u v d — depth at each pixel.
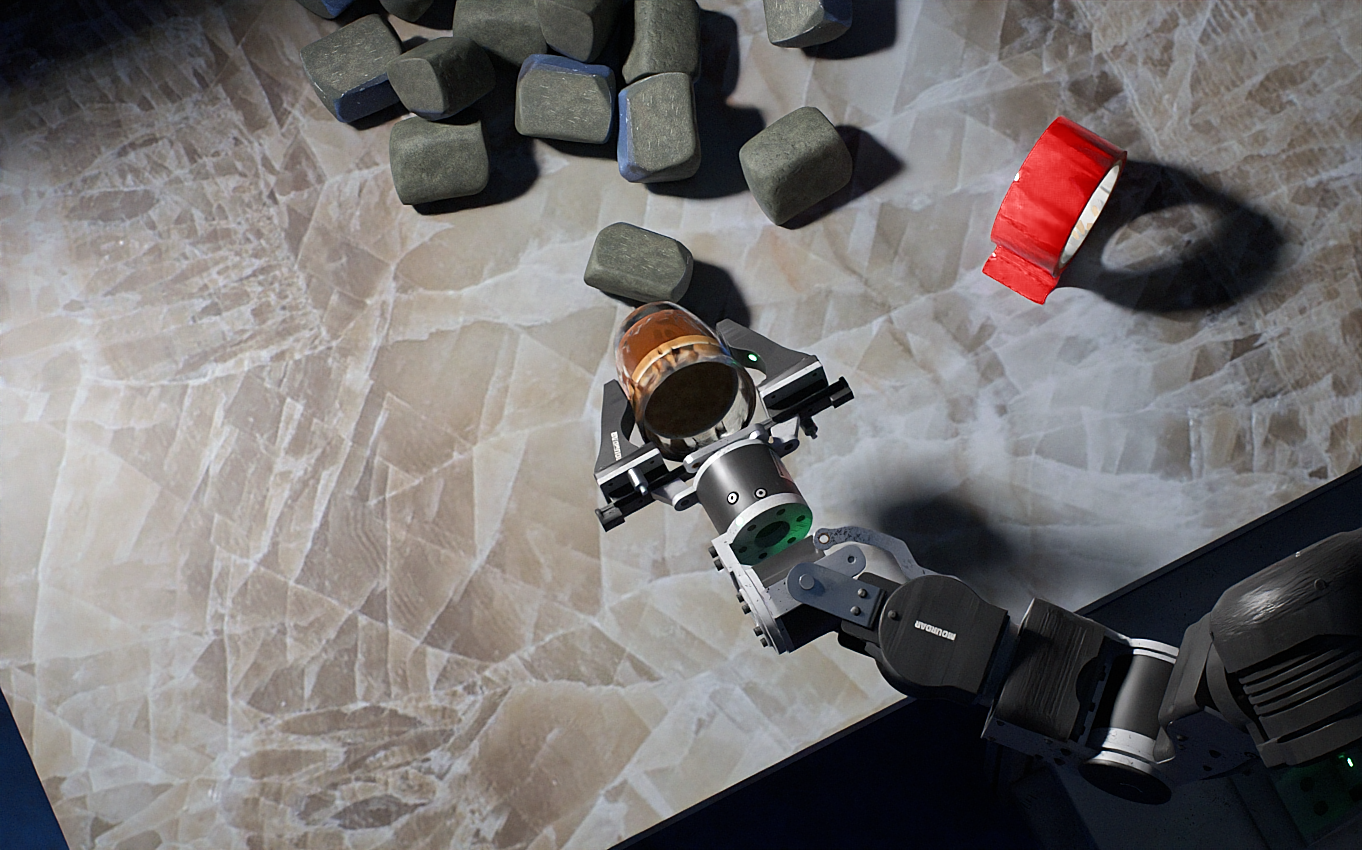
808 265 2.125
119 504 2.106
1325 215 2.111
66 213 2.172
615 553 2.073
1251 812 2.258
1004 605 2.046
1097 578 2.047
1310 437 2.066
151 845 2.036
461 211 2.153
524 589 2.070
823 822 2.761
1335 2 2.156
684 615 2.058
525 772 2.034
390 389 2.118
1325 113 2.133
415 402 2.114
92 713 2.065
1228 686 1.631
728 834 2.763
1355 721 1.545
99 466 2.115
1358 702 1.557
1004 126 2.145
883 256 2.123
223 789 2.044
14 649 2.081
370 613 2.072
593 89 2.126
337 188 2.164
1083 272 2.110
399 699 2.054
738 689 2.041
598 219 2.145
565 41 2.133
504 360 2.119
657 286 2.073
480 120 2.127
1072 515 2.061
